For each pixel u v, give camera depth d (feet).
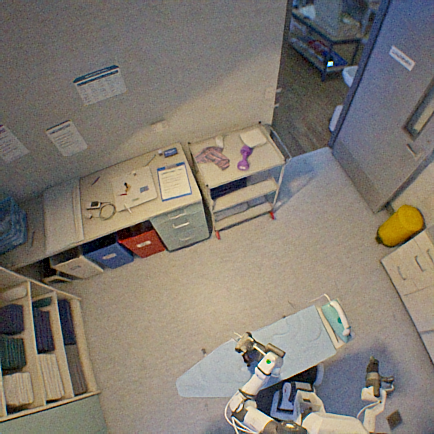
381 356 6.645
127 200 6.054
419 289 6.151
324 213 8.961
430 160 6.270
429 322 5.967
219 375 4.456
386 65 5.826
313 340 4.627
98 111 5.174
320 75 12.763
